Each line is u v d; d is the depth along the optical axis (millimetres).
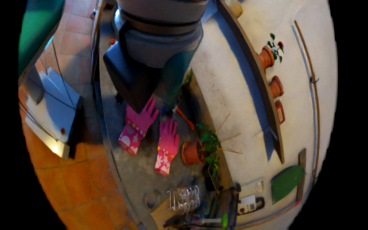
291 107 282
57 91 332
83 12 900
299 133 208
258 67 329
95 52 583
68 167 270
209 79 640
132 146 258
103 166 571
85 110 650
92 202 288
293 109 270
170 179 305
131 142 262
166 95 70
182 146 442
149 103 401
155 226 152
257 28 439
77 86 642
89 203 259
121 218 387
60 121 297
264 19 403
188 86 692
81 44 801
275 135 275
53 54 411
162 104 478
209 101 635
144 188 218
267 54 321
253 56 344
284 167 238
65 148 282
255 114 446
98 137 666
